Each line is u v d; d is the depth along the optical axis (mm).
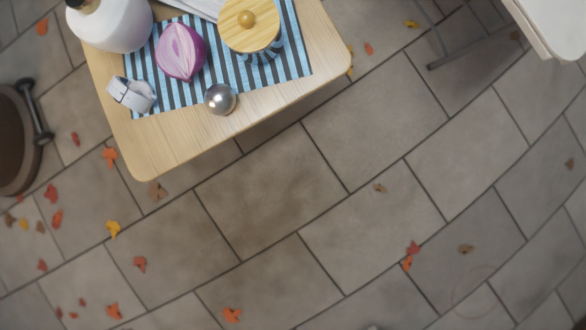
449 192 1064
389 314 943
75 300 849
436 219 1038
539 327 935
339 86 1130
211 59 456
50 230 909
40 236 896
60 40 1088
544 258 1013
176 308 894
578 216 1059
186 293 923
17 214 903
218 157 1041
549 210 1062
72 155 992
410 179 1068
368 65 1154
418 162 1084
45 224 913
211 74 451
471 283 983
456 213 1046
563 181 1093
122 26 355
